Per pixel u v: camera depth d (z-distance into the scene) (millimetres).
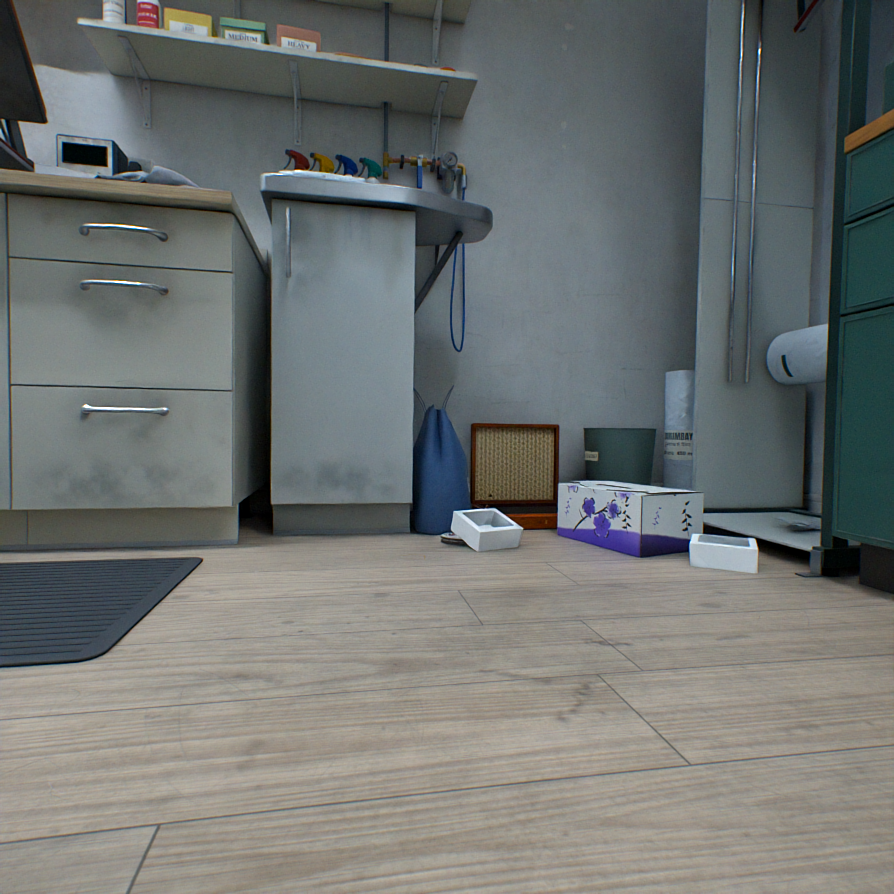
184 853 386
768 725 565
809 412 1827
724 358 1732
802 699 622
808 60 1750
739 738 540
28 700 596
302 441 1458
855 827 422
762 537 1345
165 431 1294
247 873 369
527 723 560
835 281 1154
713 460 1736
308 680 648
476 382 2021
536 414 2067
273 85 1802
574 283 2078
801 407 1788
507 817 425
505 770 483
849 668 707
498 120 2004
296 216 1436
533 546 1413
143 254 1273
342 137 1905
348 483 1483
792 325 1772
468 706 592
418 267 1968
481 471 1910
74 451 1260
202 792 449
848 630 844
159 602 927
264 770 478
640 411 2145
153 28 1583
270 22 1851
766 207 1741
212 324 1305
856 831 418
